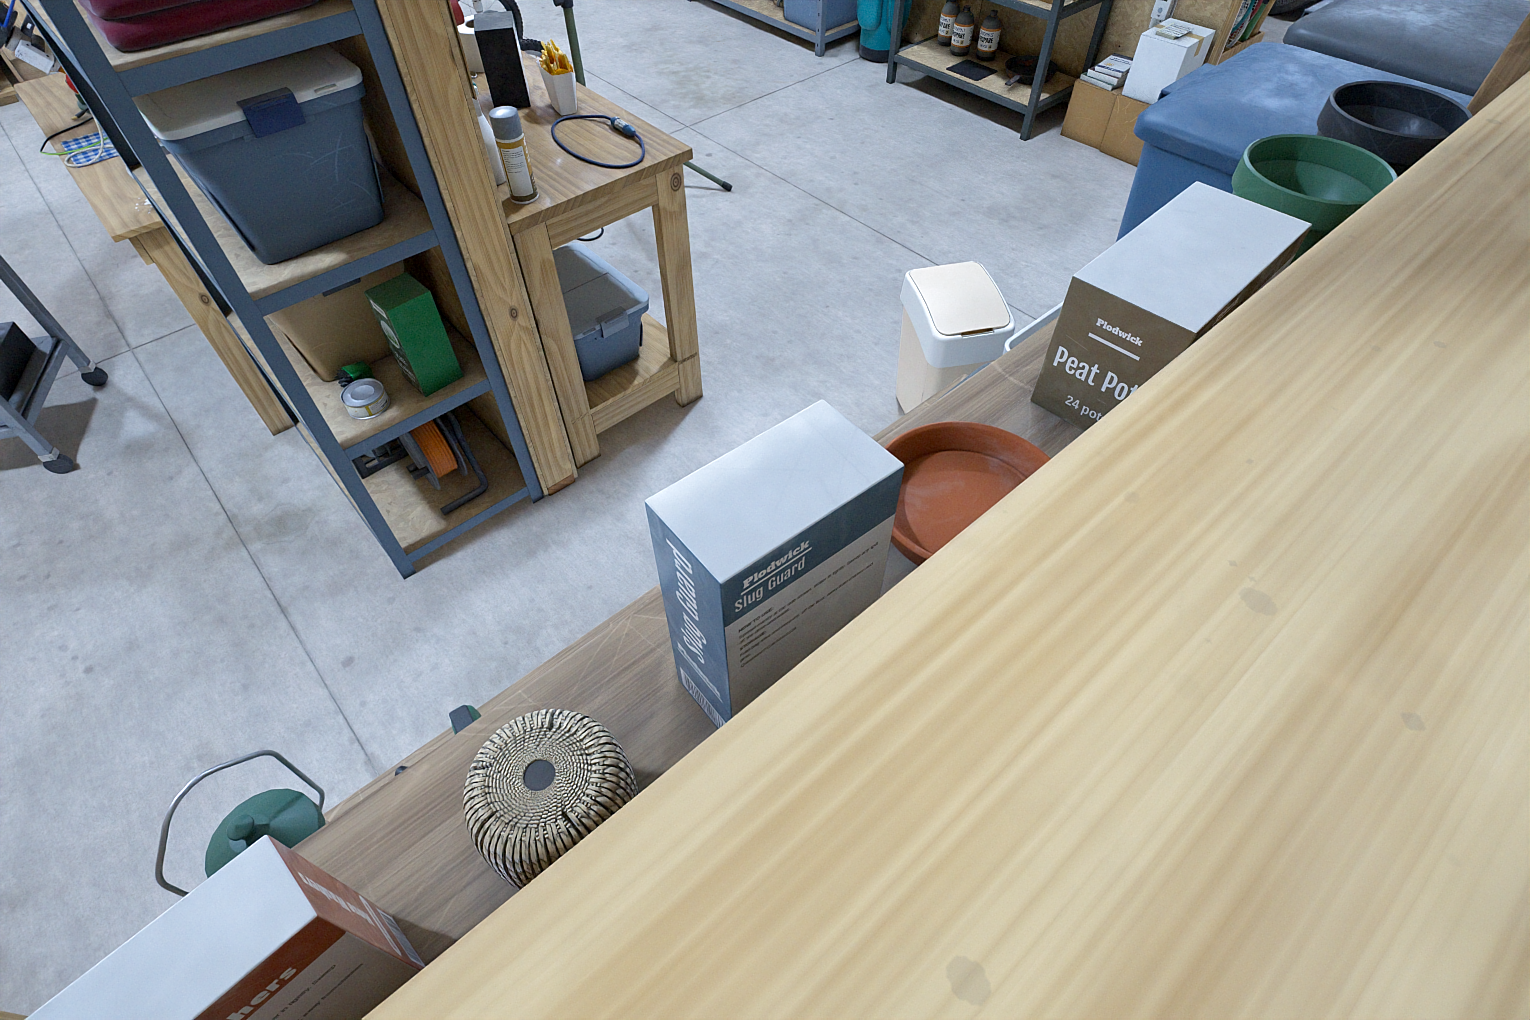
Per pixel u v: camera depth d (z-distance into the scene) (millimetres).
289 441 2601
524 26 4842
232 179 1466
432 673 2055
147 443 2603
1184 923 93
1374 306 166
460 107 1582
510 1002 89
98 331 2985
